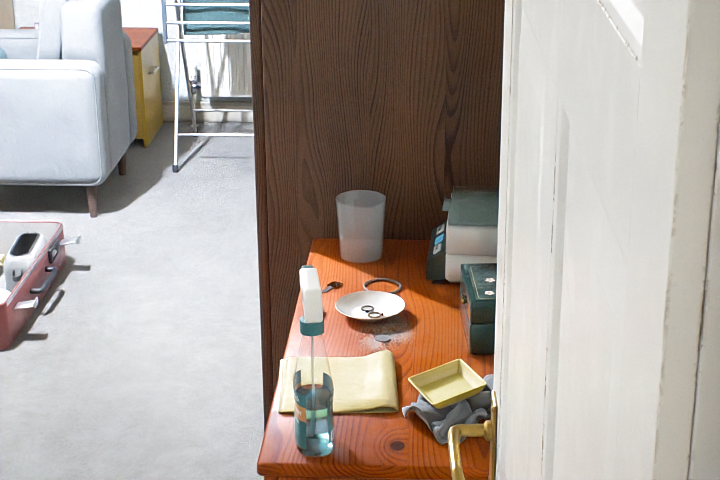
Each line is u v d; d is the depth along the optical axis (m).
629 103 0.745
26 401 3.948
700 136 0.615
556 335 1.137
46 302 4.590
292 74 2.608
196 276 4.786
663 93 0.649
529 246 1.340
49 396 3.975
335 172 2.672
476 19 2.551
